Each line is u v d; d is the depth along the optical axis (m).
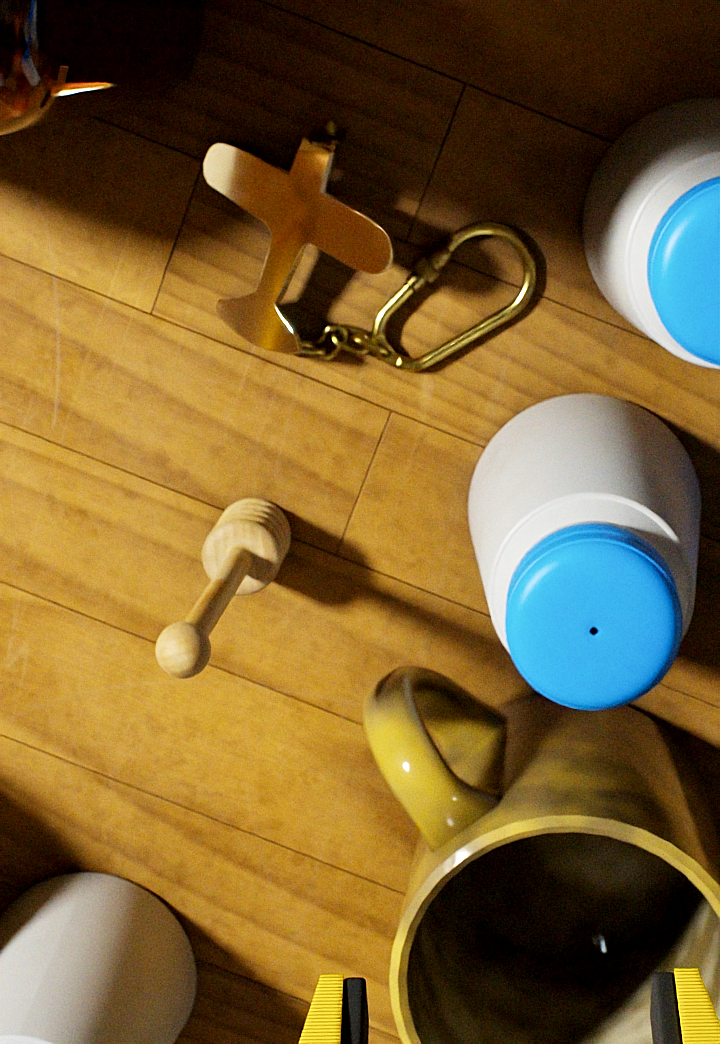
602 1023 0.512
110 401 0.527
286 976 0.566
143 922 0.548
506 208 0.505
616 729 0.508
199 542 0.535
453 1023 0.490
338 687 0.542
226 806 0.554
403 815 0.551
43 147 0.511
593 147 0.499
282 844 0.556
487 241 0.507
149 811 0.557
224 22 0.499
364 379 0.519
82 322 0.522
